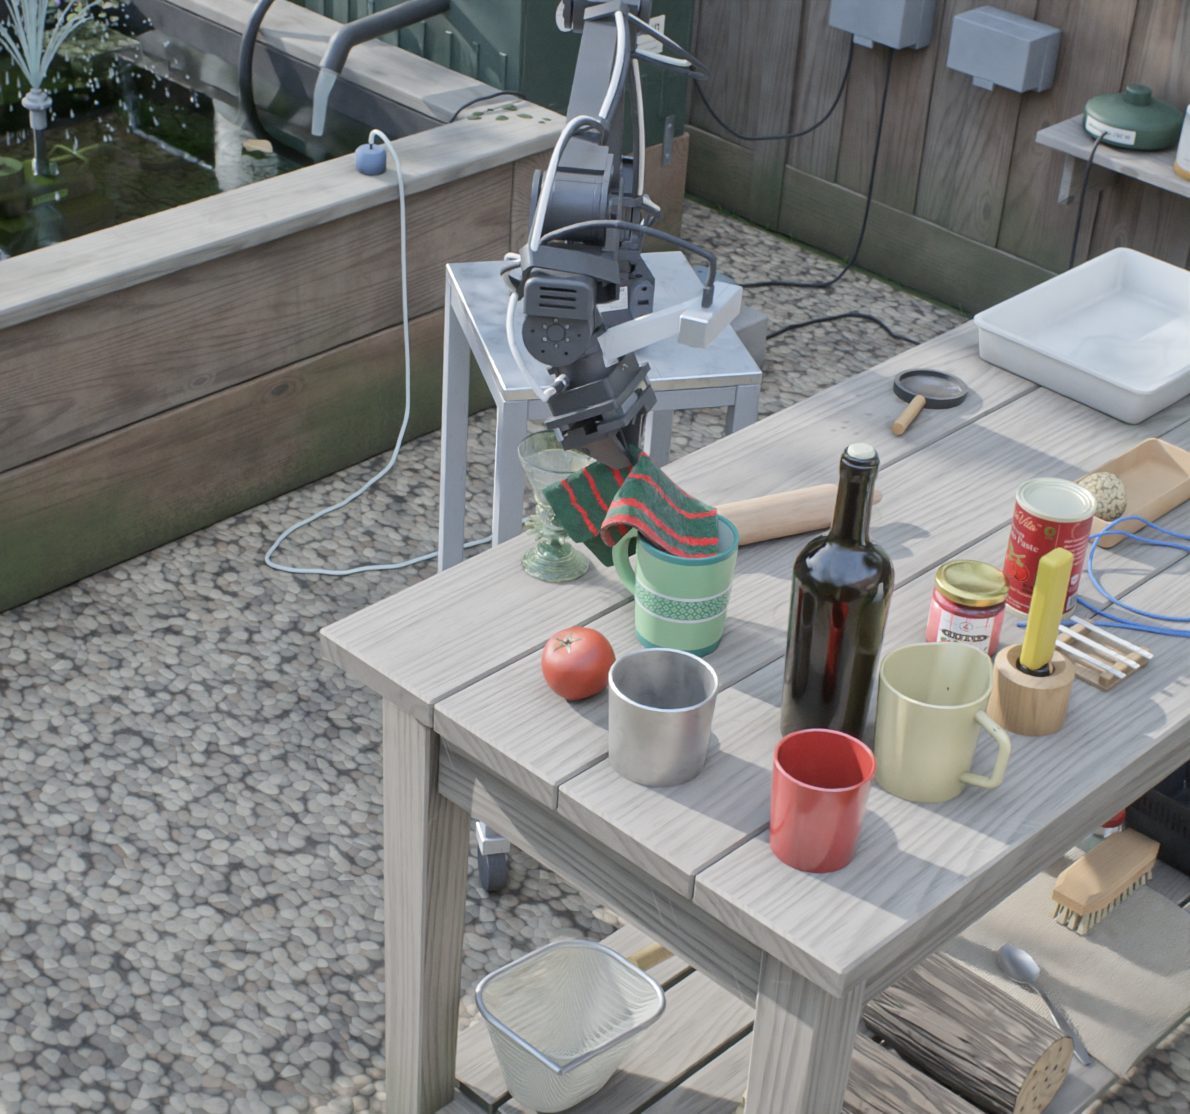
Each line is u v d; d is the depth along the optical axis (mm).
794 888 1743
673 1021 2409
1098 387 2423
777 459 2311
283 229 3426
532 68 3959
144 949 2776
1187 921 2593
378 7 4139
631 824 1797
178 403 3447
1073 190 3998
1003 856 1795
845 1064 1846
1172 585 2150
